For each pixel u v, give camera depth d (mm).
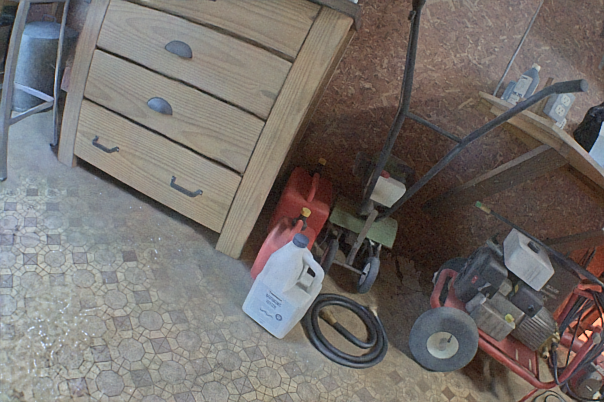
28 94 1211
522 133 1450
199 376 781
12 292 644
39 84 1225
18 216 833
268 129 1009
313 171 1597
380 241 1392
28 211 874
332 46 886
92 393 590
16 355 533
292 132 1005
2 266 675
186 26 894
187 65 947
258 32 888
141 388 671
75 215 987
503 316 1145
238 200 1119
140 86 986
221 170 1081
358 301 1339
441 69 1407
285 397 843
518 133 1453
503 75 1364
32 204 906
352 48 1420
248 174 1076
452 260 1561
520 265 1079
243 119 1003
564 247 1328
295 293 971
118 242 1005
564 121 975
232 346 910
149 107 990
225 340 916
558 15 1185
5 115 799
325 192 1520
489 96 1295
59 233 891
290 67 925
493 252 1150
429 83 1442
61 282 768
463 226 1713
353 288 1397
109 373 655
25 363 535
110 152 1059
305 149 1645
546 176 1536
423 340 1135
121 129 1057
